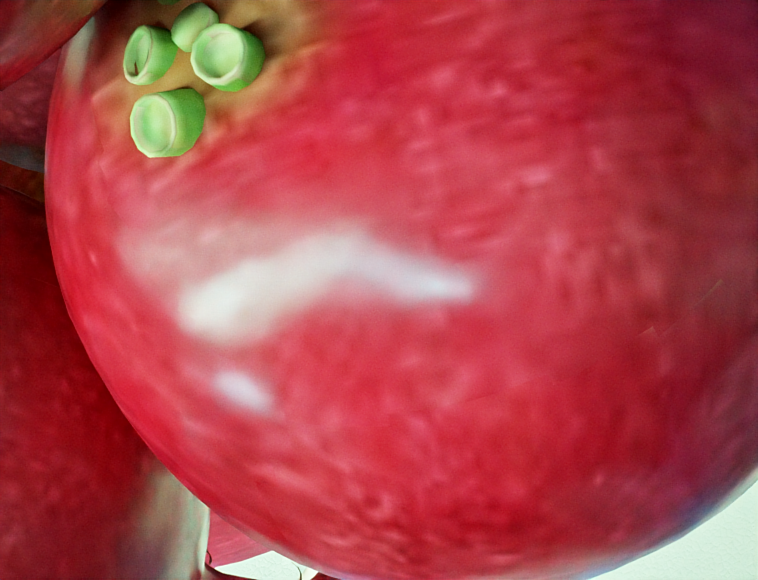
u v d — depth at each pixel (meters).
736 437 0.093
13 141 0.121
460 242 0.084
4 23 0.082
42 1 0.083
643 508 0.093
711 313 0.087
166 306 0.090
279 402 0.088
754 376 0.091
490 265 0.084
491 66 0.085
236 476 0.093
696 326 0.087
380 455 0.088
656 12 0.086
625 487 0.091
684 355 0.087
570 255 0.084
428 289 0.085
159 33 0.091
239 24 0.090
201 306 0.089
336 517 0.092
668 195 0.085
